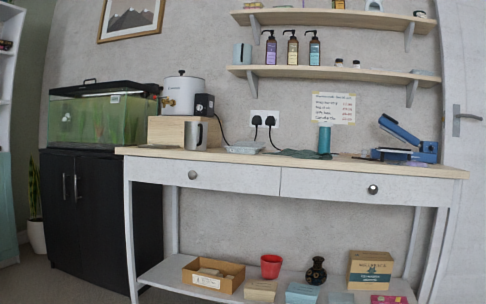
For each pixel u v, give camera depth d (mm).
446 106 1161
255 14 1346
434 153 1089
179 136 1308
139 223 1468
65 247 1473
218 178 1076
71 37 1842
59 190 1447
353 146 1432
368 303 1142
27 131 1862
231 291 1232
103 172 1350
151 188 1570
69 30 1847
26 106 1823
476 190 1143
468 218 1161
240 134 1570
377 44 1359
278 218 1551
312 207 1503
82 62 1818
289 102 1496
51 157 1450
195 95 1334
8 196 1432
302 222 1521
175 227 1632
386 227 1413
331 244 1490
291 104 1494
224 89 1575
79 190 1403
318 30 1430
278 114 1505
